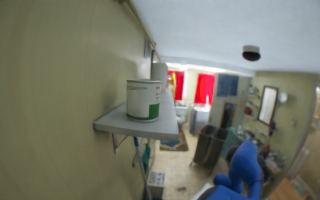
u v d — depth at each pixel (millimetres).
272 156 1039
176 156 2413
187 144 2906
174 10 454
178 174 1847
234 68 1831
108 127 272
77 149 202
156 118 336
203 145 1865
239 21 405
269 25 304
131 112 313
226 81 2350
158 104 333
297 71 696
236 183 458
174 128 287
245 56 740
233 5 297
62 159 149
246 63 1387
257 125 1664
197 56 1631
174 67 4086
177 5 404
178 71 4019
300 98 681
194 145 2868
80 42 190
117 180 420
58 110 155
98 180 269
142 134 267
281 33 298
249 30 454
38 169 83
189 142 3024
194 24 587
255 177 199
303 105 617
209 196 173
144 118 310
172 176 1796
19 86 69
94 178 250
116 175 416
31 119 92
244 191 1143
